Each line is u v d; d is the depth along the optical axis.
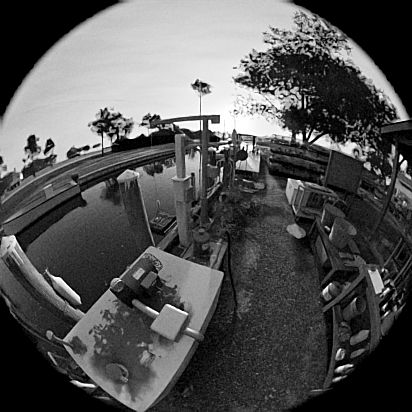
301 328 0.827
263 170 6.786
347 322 0.485
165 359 0.301
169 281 0.691
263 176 5.725
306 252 1.855
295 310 1.057
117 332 0.364
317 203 3.247
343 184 2.601
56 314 0.390
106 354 0.229
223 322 1.071
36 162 22.129
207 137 1.892
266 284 1.459
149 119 32.373
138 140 22.333
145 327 0.431
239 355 0.719
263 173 6.207
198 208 2.776
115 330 0.369
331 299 0.919
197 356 0.729
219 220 2.737
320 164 5.272
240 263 1.798
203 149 1.979
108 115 13.273
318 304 1.020
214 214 2.926
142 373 0.205
